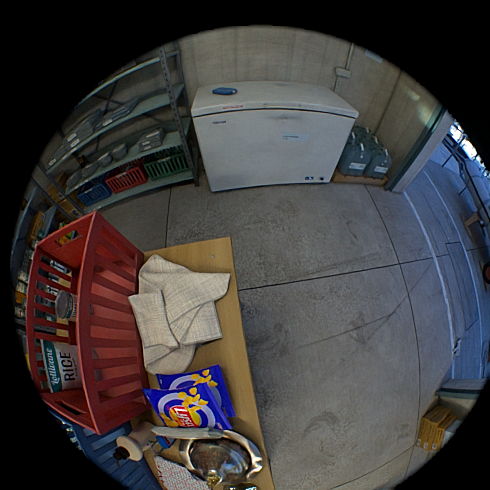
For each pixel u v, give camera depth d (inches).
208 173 51.80
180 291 16.05
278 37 21.65
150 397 11.26
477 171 42.83
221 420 11.59
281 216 59.61
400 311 51.03
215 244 18.86
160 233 57.04
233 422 13.82
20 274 21.87
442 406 35.26
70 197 43.56
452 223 65.66
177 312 15.24
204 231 57.37
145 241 56.12
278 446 38.77
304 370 46.02
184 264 18.16
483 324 48.06
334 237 57.95
